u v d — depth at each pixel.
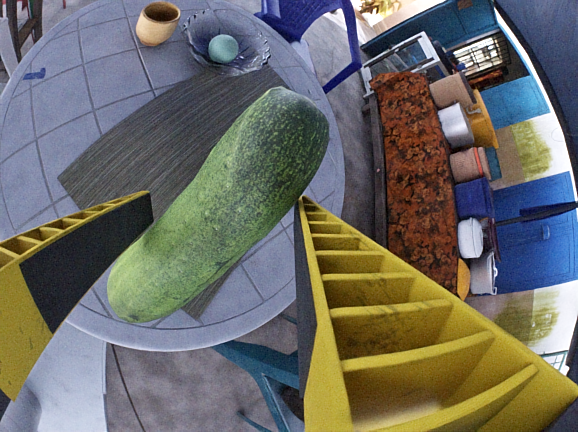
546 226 1.564
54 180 0.230
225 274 0.375
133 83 0.322
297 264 0.074
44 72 0.206
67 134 0.247
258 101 0.083
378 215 1.690
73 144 0.253
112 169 0.291
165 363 0.833
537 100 1.518
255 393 1.045
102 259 0.075
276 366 0.610
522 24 0.957
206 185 0.089
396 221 1.588
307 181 0.092
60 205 0.234
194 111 0.387
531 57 1.175
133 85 0.322
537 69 1.158
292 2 0.898
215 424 0.865
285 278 0.445
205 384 0.911
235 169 0.082
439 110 1.545
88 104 0.270
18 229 0.182
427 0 2.422
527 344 1.539
